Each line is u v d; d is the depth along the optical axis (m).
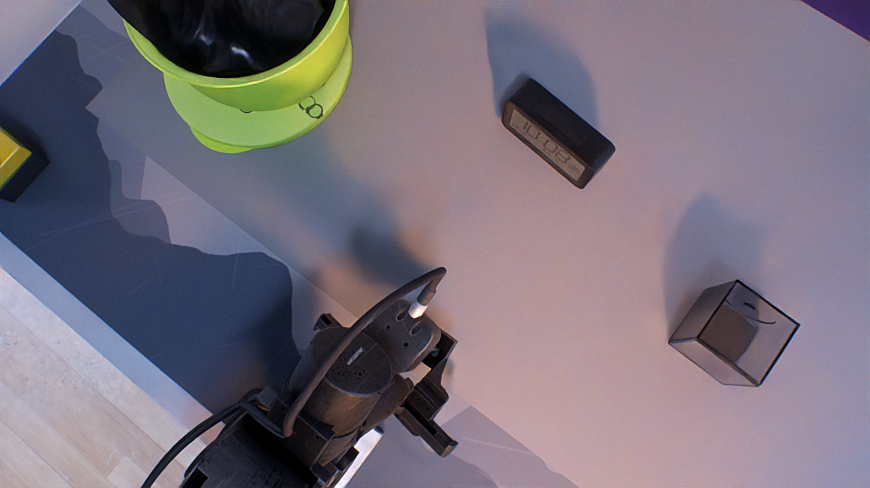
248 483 0.342
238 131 0.689
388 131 0.696
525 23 0.724
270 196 0.681
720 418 0.615
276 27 0.581
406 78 0.711
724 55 0.709
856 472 0.600
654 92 0.700
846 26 0.718
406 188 0.679
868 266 0.648
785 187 0.670
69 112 0.714
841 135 0.683
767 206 0.666
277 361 0.641
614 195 0.672
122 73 0.721
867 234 0.656
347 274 0.658
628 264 0.654
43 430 1.317
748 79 0.701
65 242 0.676
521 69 0.710
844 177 0.671
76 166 0.697
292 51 0.599
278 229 0.672
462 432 0.620
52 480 1.292
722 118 0.691
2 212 0.686
